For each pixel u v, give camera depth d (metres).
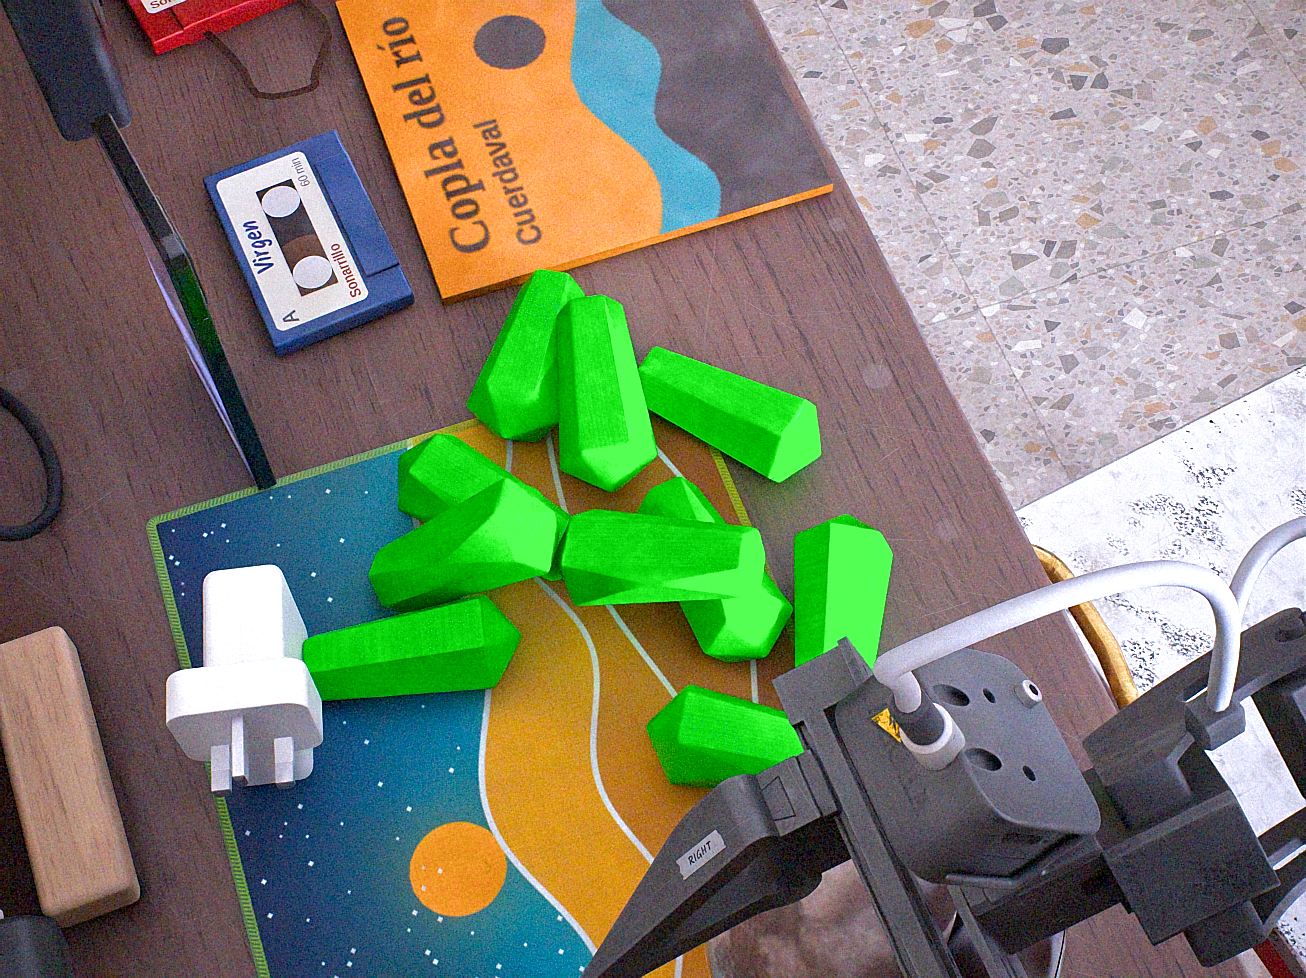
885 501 0.755
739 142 0.838
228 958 0.667
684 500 0.724
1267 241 1.697
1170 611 0.875
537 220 0.818
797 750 0.672
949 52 1.810
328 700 0.700
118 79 0.751
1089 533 0.896
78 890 0.649
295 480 0.760
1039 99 1.780
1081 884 0.466
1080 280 1.678
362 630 0.697
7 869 0.684
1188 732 0.445
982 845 0.382
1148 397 1.617
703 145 0.837
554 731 0.706
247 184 0.825
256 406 0.780
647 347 0.792
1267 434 0.921
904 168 1.742
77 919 0.659
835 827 0.497
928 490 0.757
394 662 0.690
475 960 0.664
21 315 0.803
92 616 0.733
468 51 0.866
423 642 0.690
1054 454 1.591
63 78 0.731
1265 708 0.472
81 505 0.758
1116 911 0.672
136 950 0.669
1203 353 1.639
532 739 0.705
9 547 0.749
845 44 1.817
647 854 0.682
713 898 0.517
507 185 0.827
